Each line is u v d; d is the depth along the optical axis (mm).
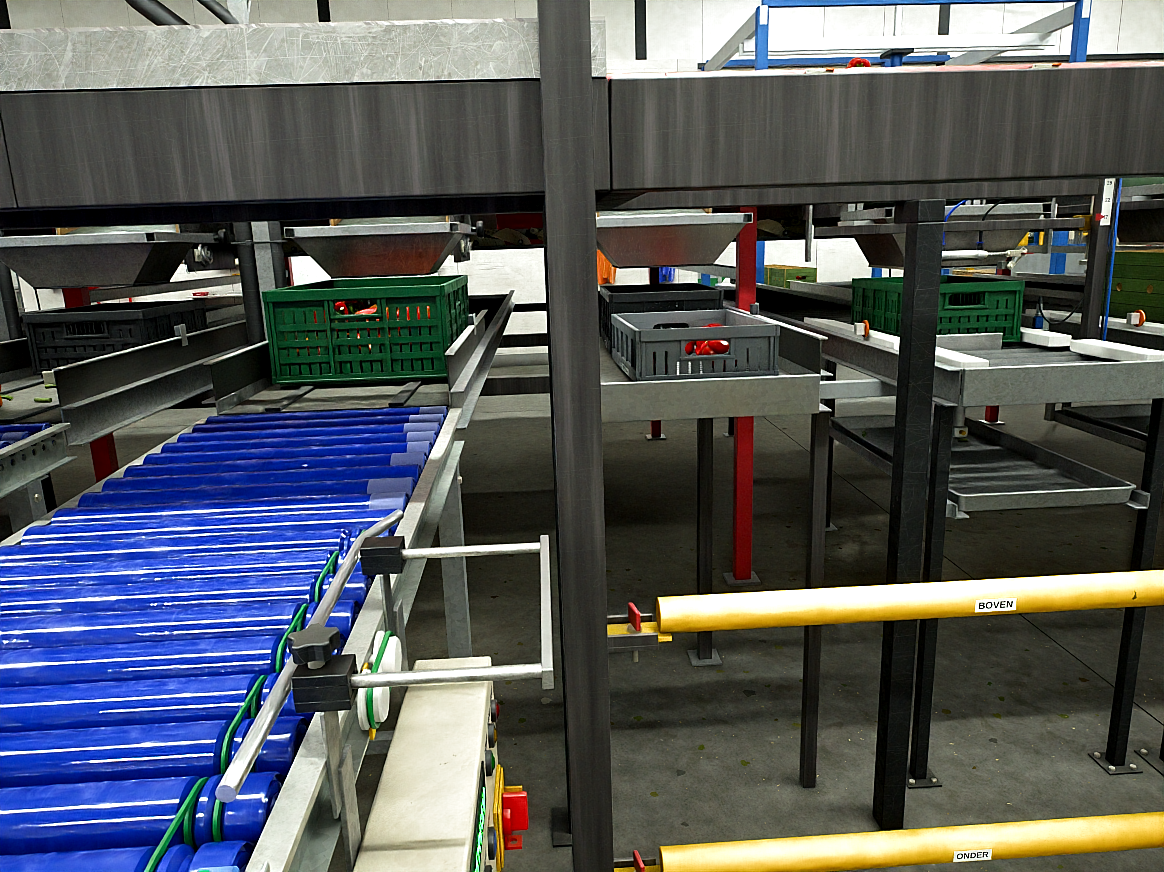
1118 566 3053
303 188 889
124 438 5777
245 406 1651
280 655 694
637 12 12655
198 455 1284
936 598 957
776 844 1041
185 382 2106
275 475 1171
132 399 1832
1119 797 1820
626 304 2100
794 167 913
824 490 1720
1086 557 3146
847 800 1841
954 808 1804
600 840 982
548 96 786
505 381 2239
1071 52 6841
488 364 2457
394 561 762
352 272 2084
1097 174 934
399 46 860
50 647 738
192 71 854
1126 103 917
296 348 1809
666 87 886
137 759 567
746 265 2752
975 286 2058
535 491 4220
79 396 1623
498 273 8370
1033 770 1921
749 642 2574
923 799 1836
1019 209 2037
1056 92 910
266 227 2316
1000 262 2091
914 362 1512
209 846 475
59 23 12247
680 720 2169
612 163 902
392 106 875
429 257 2078
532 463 4761
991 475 2005
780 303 3665
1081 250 4373
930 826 1752
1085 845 1047
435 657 2546
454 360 1692
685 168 907
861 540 3398
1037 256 9301
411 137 884
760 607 948
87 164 872
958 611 960
